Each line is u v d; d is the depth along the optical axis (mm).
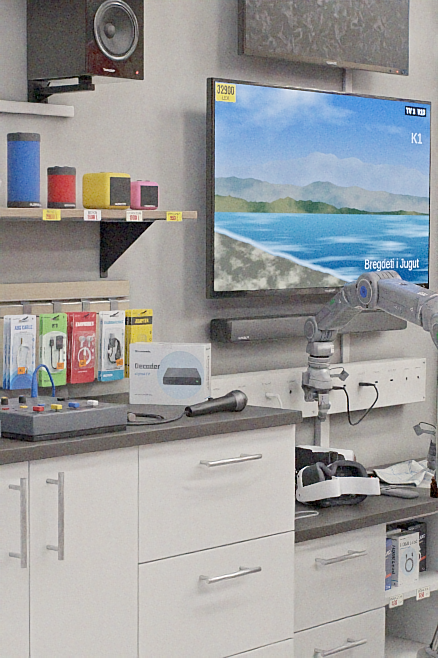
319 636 3769
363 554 3812
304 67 4350
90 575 3075
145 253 3921
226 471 3359
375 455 4680
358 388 4477
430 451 4144
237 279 4024
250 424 3380
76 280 3752
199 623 3317
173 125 3974
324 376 4174
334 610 3808
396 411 4749
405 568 4159
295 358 4379
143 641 3194
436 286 4877
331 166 4290
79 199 3747
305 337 4408
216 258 3961
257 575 3451
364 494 3989
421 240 4623
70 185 3494
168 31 3946
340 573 3819
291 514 3530
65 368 3584
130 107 3859
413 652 4283
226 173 3974
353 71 4515
